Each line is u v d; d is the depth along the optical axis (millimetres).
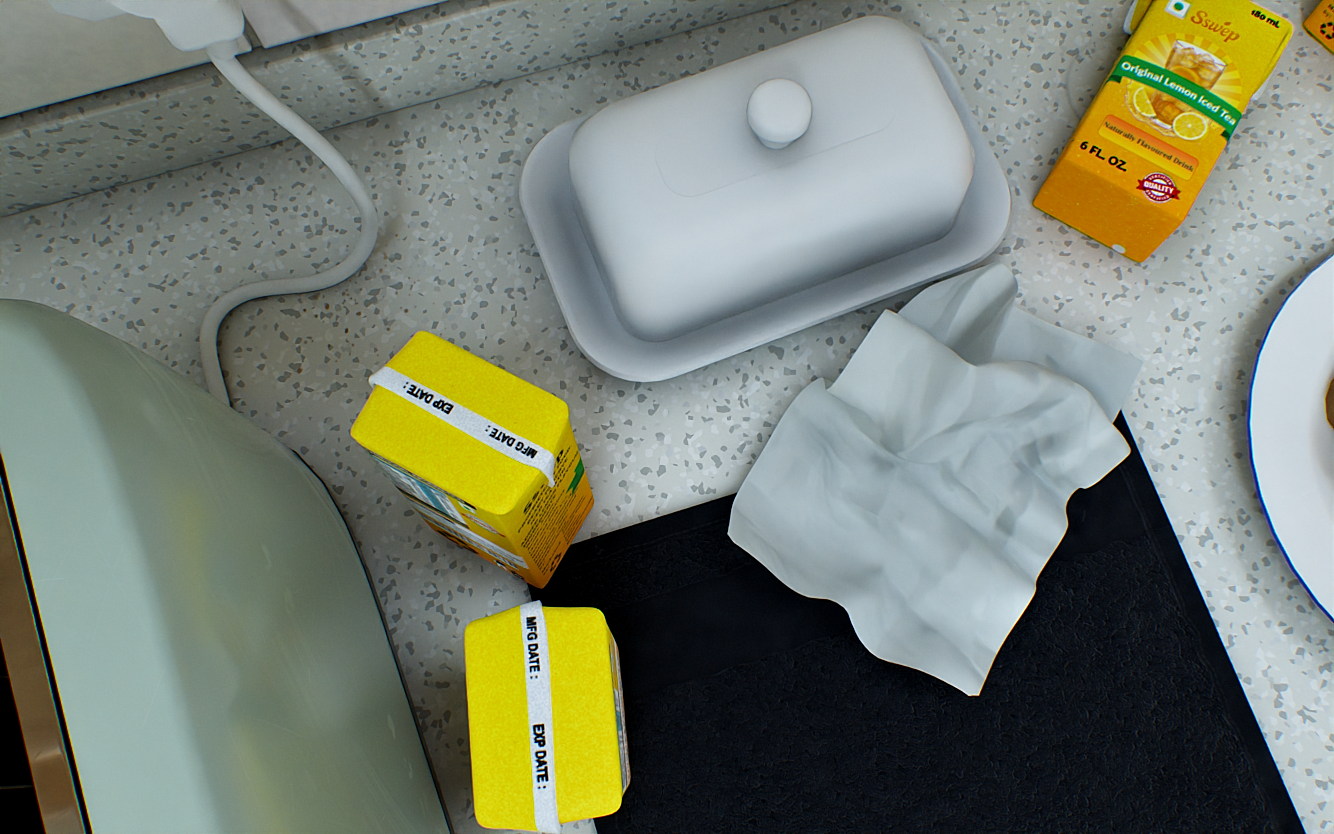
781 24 491
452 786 407
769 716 410
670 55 487
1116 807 402
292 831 250
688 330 442
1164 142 430
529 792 302
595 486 436
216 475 290
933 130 409
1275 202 469
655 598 421
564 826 404
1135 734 408
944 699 411
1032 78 484
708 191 402
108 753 227
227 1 308
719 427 443
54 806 223
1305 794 407
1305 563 412
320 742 287
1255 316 455
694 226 399
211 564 263
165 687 231
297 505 356
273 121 460
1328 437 432
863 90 413
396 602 425
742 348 435
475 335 453
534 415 332
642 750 407
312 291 458
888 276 446
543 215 452
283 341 452
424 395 335
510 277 459
